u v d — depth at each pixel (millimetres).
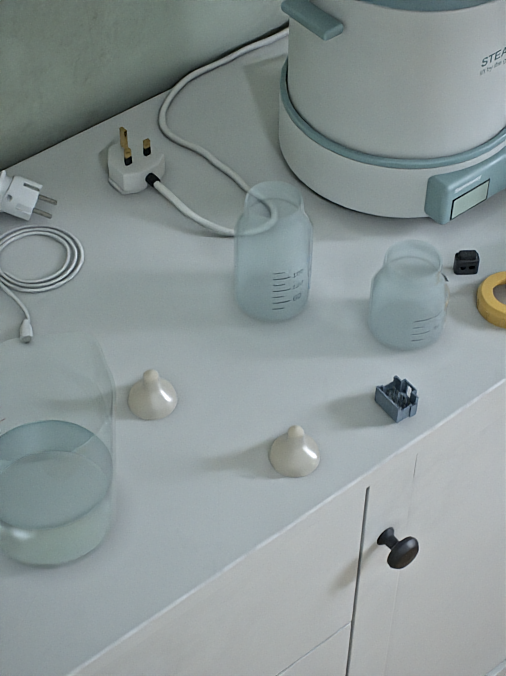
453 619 1570
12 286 1284
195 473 1151
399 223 1349
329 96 1277
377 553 1296
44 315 1266
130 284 1293
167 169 1399
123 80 1454
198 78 1496
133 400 1187
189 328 1257
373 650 1440
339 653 1384
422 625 1515
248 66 1510
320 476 1150
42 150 1438
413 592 1439
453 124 1270
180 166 1402
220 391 1209
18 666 1033
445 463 1295
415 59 1210
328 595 1280
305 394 1207
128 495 1136
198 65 1514
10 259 1313
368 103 1256
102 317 1265
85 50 1394
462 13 1180
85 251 1321
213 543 1106
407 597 1436
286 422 1187
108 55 1419
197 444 1171
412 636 1516
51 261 1312
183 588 1078
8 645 1044
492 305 1256
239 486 1143
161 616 1066
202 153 1407
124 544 1105
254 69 1507
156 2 1418
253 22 1530
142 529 1114
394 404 1172
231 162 1406
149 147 1366
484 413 1264
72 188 1379
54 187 1380
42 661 1036
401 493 1250
